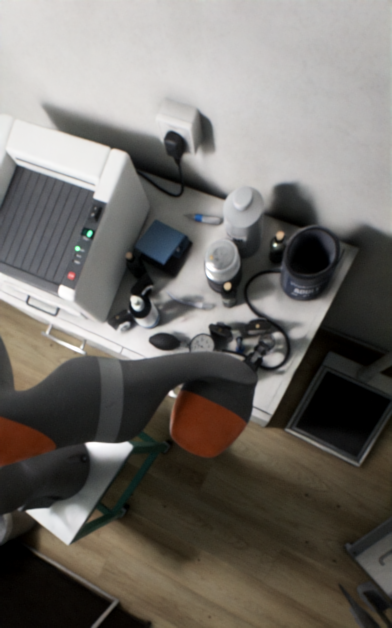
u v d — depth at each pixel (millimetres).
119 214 922
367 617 1358
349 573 1676
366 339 1486
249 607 1790
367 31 510
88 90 866
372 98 591
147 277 1009
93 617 1745
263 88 660
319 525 1693
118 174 861
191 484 1819
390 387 1540
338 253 827
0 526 2011
